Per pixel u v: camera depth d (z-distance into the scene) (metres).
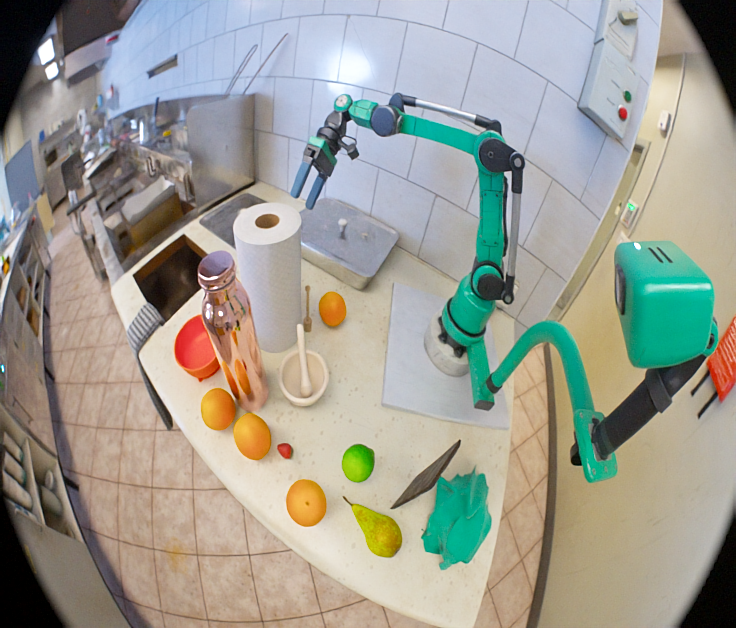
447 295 0.745
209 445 0.345
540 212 0.546
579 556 0.659
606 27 0.151
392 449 0.429
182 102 0.895
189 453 0.993
